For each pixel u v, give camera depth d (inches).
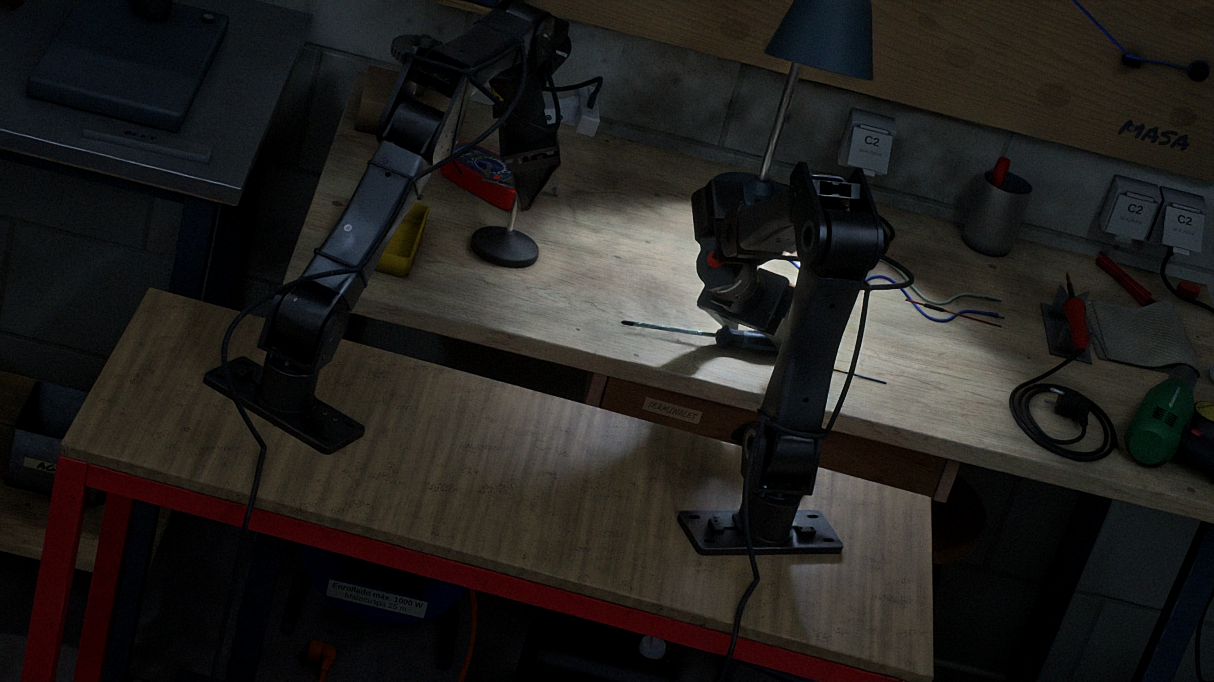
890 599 117.21
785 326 127.88
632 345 128.98
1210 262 151.53
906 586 118.46
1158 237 148.77
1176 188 149.33
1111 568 162.32
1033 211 150.54
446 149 119.62
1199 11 142.99
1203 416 134.51
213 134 131.22
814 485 124.07
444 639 154.81
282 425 116.69
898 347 135.81
